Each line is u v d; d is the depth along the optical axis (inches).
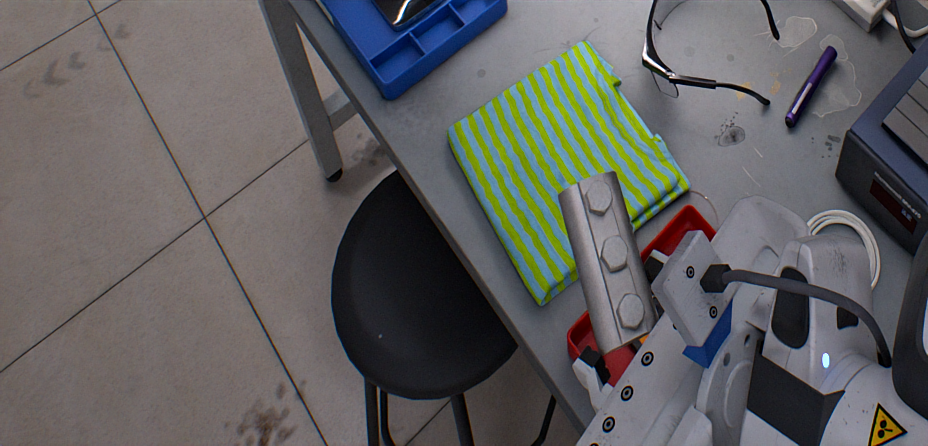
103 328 61.79
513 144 35.72
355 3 39.86
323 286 64.68
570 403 30.21
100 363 60.38
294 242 66.56
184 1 79.51
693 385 19.29
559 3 40.85
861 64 39.93
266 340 62.07
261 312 63.22
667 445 18.34
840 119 38.04
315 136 65.57
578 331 31.17
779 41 40.40
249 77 75.12
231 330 62.32
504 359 43.11
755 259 21.15
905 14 41.93
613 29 40.15
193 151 70.56
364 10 39.65
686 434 18.35
